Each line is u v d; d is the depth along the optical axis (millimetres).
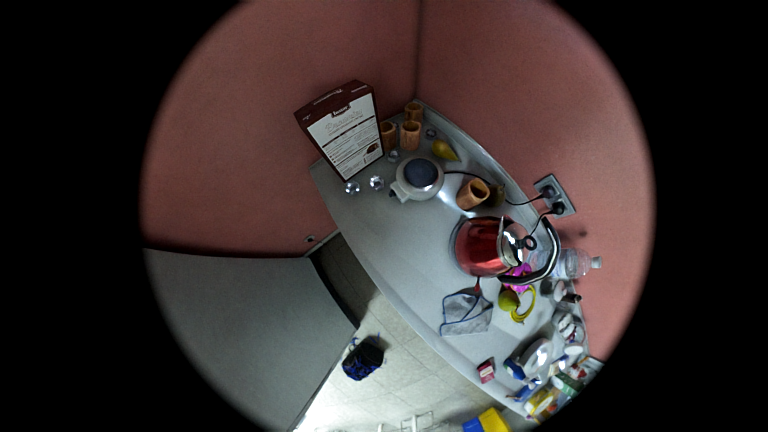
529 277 185
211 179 196
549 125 186
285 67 172
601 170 99
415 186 406
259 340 240
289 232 749
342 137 319
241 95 142
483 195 375
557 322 214
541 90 148
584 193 165
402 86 455
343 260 1225
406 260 399
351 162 422
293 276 748
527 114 223
